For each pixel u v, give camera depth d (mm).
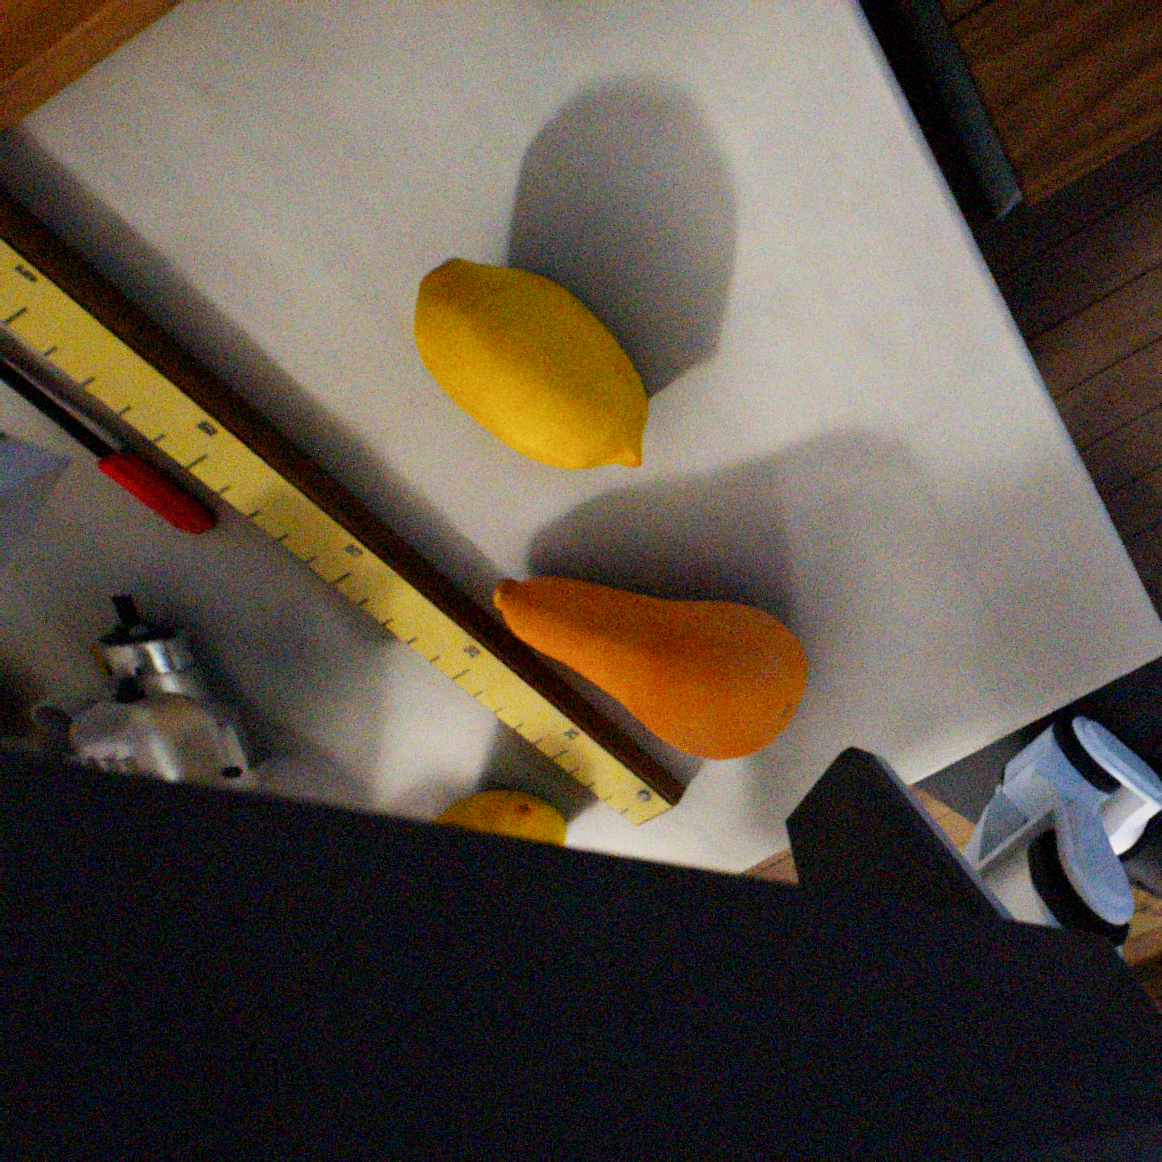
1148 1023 70
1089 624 339
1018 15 513
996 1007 54
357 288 229
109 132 202
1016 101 538
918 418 278
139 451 241
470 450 258
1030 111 543
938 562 310
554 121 217
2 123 195
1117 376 1047
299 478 243
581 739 308
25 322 209
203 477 236
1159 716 1178
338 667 290
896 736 353
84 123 200
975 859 810
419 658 293
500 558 279
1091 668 352
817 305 253
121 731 225
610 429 227
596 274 238
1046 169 563
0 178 203
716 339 253
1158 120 559
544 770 330
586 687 312
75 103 198
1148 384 1060
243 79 201
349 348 237
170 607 268
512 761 325
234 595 269
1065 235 943
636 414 234
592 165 223
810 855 114
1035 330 997
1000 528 307
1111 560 324
